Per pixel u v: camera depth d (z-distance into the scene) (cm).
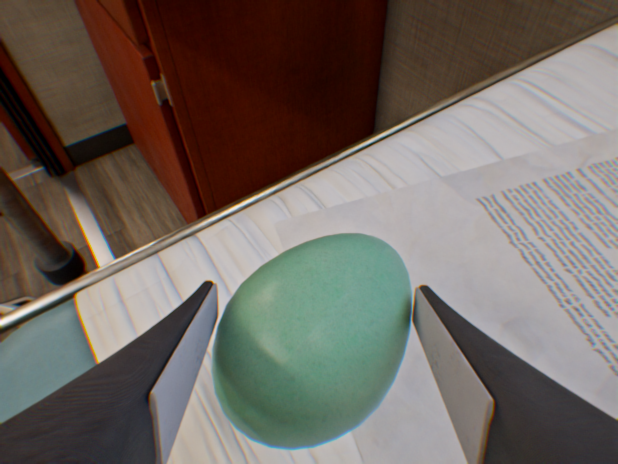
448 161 28.5
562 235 24.6
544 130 30.2
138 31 62.3
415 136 30.2
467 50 72.1
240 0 65.7
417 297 13.9
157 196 138.1
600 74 33.9
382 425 18.7
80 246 126.8
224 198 91.4
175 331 10.8
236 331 12.8
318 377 11.9
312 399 11.9
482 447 8.8
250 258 24.2
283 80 80.1
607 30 38.7
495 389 8.8
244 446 18.4
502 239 24.5
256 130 84.2
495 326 21.3
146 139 106.2
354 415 12.6
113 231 129.9
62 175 145.2
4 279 120.6
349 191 27.0
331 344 12.0
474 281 22.9
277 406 12.0
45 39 118.9
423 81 84.0
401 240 24.7
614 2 51.5
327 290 12.7
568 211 25.6
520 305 22.0
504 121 30.7
